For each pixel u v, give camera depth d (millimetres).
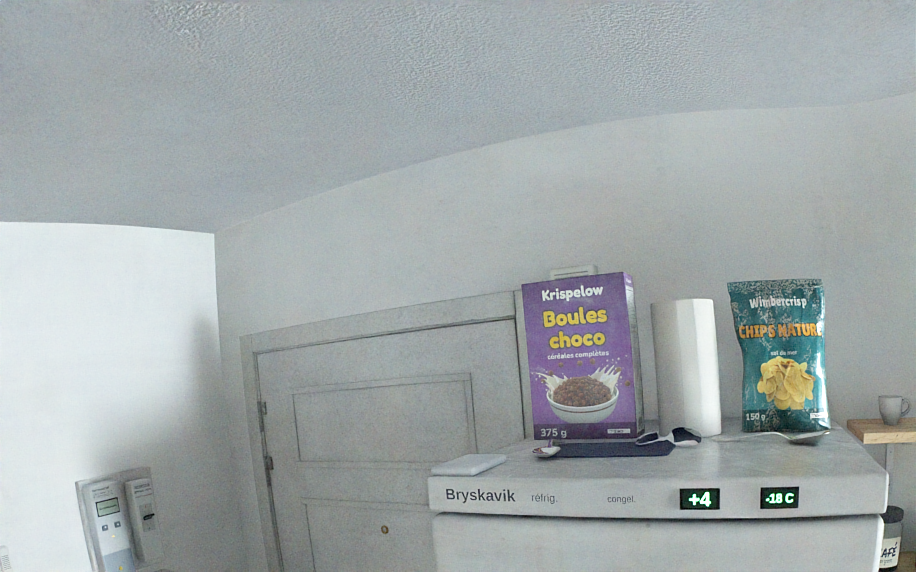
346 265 1635
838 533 530
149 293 1682
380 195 1549
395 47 835
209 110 958
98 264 1503
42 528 1332
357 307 1633
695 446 824
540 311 1024
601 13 715
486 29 788
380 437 1655
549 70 950
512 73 965
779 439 796
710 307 891
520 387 1430
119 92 771
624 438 975
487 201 1399
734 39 734
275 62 824
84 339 1477
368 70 914
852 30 666
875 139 889
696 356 884
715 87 951
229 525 1962
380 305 1594
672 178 1166
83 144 926
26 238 1261
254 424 1890
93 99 761
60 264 1381
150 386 1695
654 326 936
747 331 867
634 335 974
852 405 1029
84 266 1459
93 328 1504
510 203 1370
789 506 563
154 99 843
